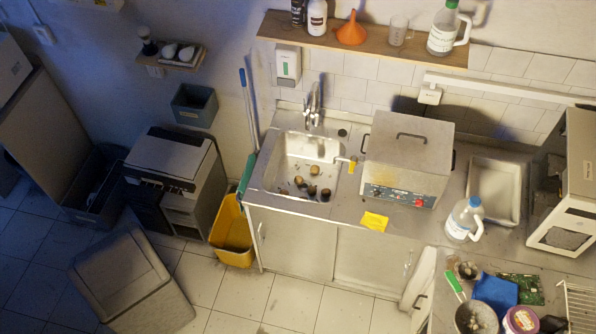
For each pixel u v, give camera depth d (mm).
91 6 2074
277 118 2368
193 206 2634
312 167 2371
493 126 2129
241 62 2226
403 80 2043
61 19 2304
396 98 2142
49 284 2848
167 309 2390
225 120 2641
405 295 2501
